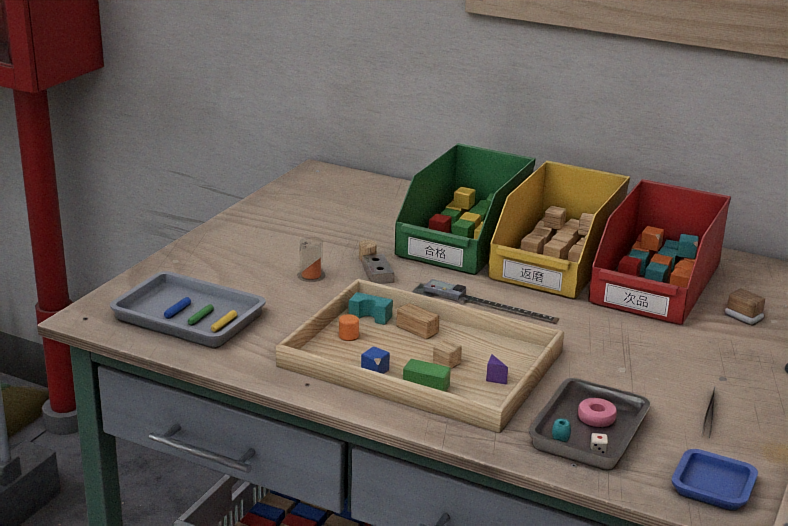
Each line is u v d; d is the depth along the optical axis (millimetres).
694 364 1706
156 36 2483
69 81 2641
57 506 2646
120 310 1753
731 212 2062
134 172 2658
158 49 2494
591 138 2127
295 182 2281
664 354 1729
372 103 2306
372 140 2339
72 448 2844
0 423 2477
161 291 1855
